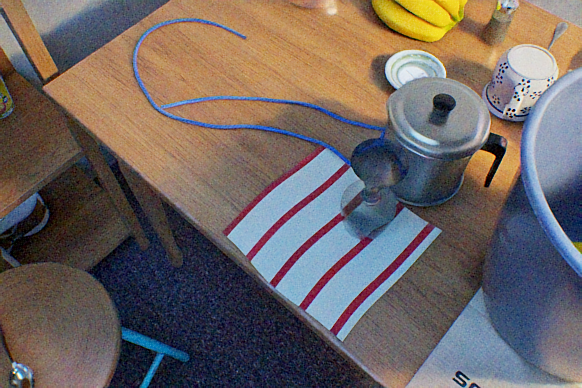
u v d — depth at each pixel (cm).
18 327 95.0
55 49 128.3
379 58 89.6
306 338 140.1
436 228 72.9
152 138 81.5
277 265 70.3
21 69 124.4
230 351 138.6
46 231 141.4
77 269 100.6
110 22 136.3
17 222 133.0
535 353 57.6
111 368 91.3
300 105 84.5
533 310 51.5
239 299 145.8
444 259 70.7
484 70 88.0
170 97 85.6
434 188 71.1
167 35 92.9
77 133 104.6
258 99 84.7
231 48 91.1
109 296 98.0
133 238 149.1
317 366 136.4
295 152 79.9
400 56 87.2
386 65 85.6
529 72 76.2
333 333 65.6
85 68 89.0
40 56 87.5
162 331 141.4
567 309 46.2
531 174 44.3
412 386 62.2
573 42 91.0
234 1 97.2
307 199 75.4
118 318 96.1
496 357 63.8
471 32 92.5
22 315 96.1
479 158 79.0
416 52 87.2
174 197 76.0
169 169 78.5
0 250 116.4
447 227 73.2
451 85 68.5
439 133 64.4
